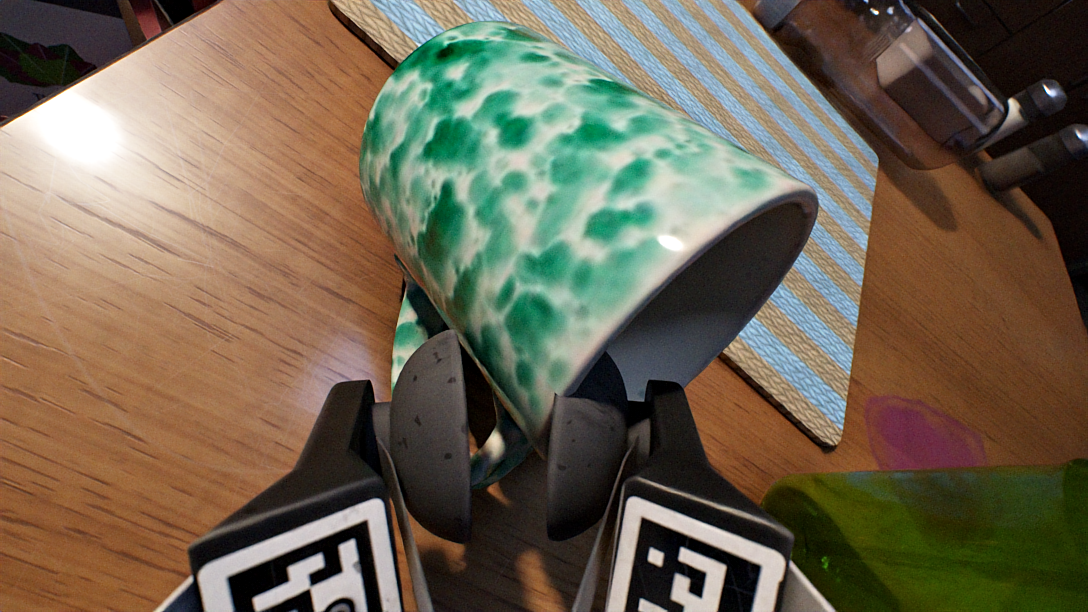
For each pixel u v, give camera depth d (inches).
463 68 3.78
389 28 6.99
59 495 3.85
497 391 3.55
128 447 4.15
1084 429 15.57
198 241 4.97
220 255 5.02
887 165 15.29
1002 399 13.29
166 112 5.26
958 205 17.32
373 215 4.73
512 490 5.66
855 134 14.40
